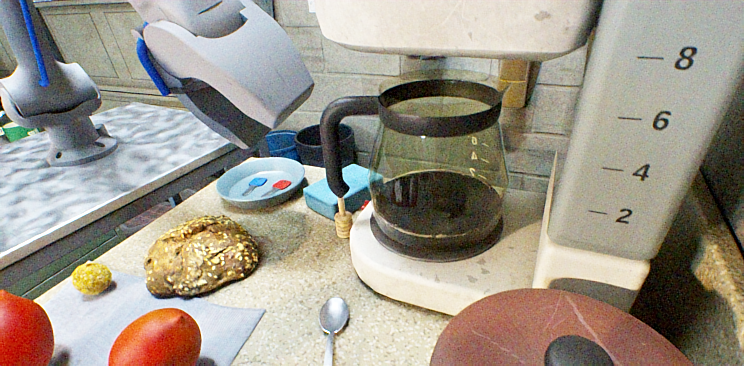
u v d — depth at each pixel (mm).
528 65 1369
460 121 272
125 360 243
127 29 2179
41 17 2406
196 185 2486
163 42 287
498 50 196
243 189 532
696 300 268
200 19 285
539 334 204
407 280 322
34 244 439
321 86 1913
